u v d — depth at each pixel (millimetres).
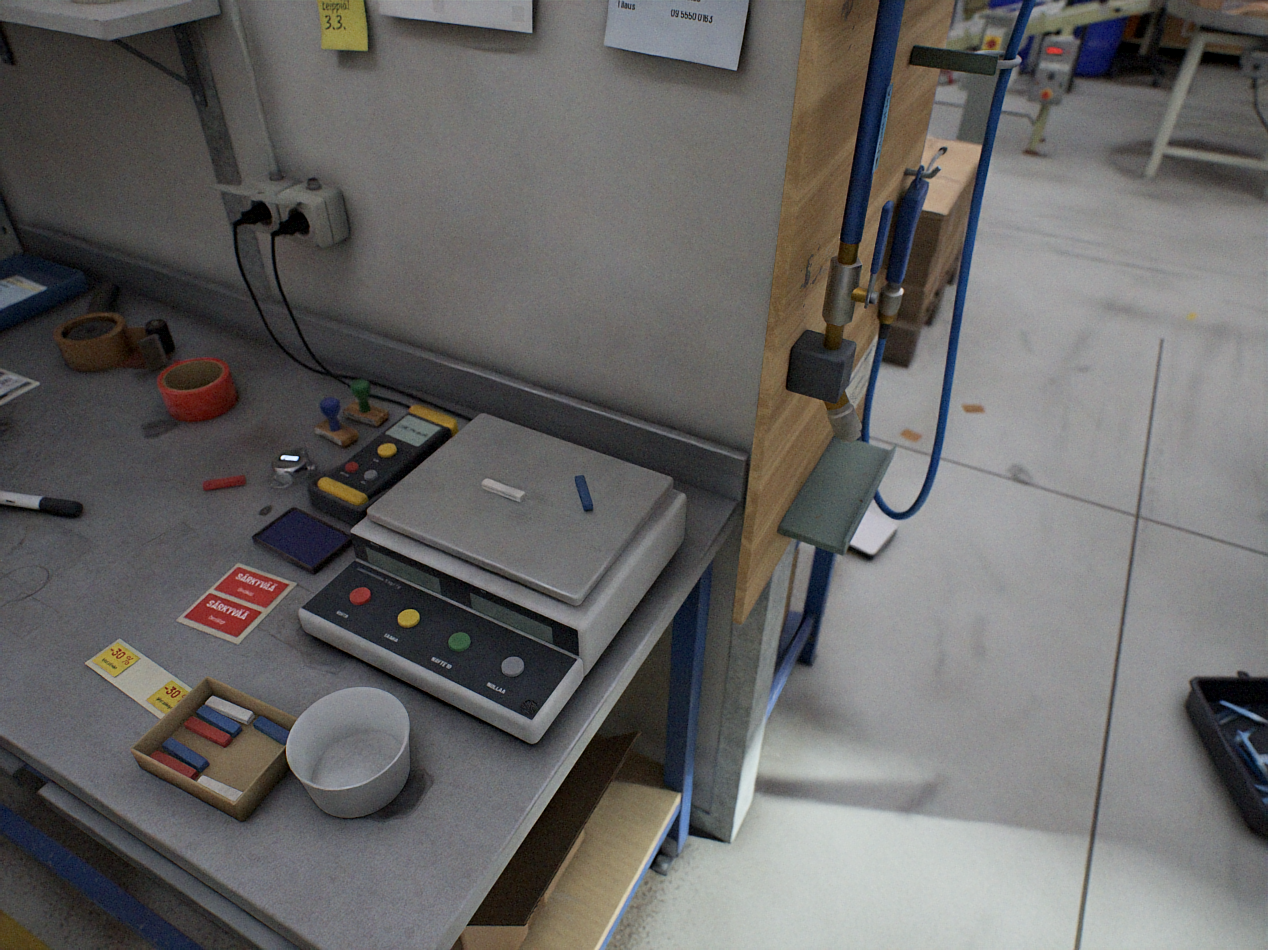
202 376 1327
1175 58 6252
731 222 965
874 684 1969
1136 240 3834
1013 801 1749
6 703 893
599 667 934
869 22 768
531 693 849
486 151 1070
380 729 862
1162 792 1767
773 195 925
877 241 781
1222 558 2292
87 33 1038
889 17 679
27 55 1395
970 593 2188
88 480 1169
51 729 869
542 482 1000
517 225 1110
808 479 1148
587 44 932
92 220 1563
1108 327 3235
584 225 1061
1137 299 3408
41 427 1261
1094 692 1957
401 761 795
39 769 861
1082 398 2869
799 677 1982
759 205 938
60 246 1605
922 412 2800
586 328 1148
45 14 1056
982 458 2616
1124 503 2461
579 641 869
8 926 1545
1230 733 1866
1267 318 3298
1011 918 1571
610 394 1192
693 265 1018
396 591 951
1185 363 3043
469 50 1005
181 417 1270
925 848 1671
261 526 1102
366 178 1190
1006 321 3264
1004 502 2460
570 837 1074
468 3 956
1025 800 1751
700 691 1388
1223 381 2956
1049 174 4448
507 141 1048
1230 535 2362
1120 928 1559
